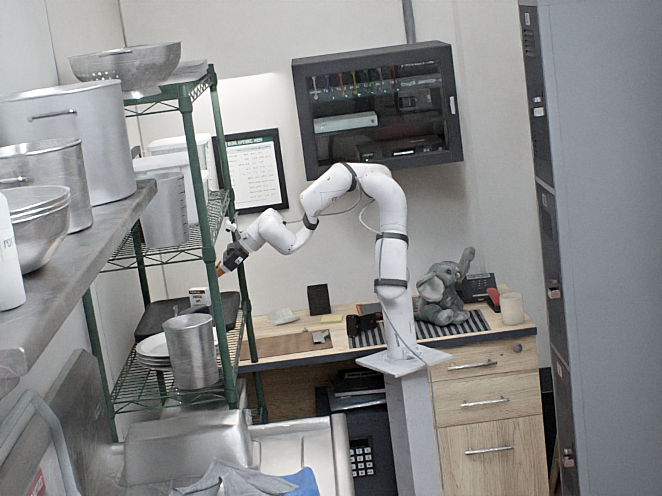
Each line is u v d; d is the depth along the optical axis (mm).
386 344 3559
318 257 4367
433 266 4016
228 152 4256
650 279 3360
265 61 4198
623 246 3336
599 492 3511
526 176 4310
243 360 3874
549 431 4250
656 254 3344
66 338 2709
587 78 3225
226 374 2924
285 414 4460
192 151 2794
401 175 4301
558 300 3468
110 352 3198
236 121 4246
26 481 2043
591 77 3224
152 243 2917
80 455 2457
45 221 1602
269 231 3482
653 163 3282
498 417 3914
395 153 3968
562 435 3693
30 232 1584
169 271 4370
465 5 4164
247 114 4240
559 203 3303
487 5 4165
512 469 3959
